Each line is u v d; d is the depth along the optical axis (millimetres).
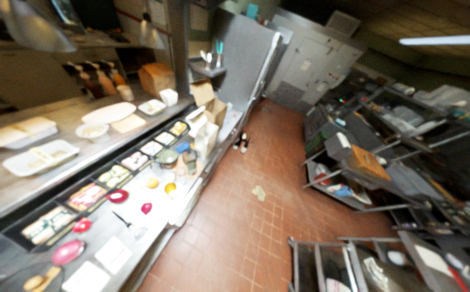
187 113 1289
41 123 590
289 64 3808
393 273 851
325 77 3676
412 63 4314
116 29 2080
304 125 3609
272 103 4549
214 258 1223
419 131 1554
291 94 4335
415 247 1036
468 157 2483
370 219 2186
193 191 842
